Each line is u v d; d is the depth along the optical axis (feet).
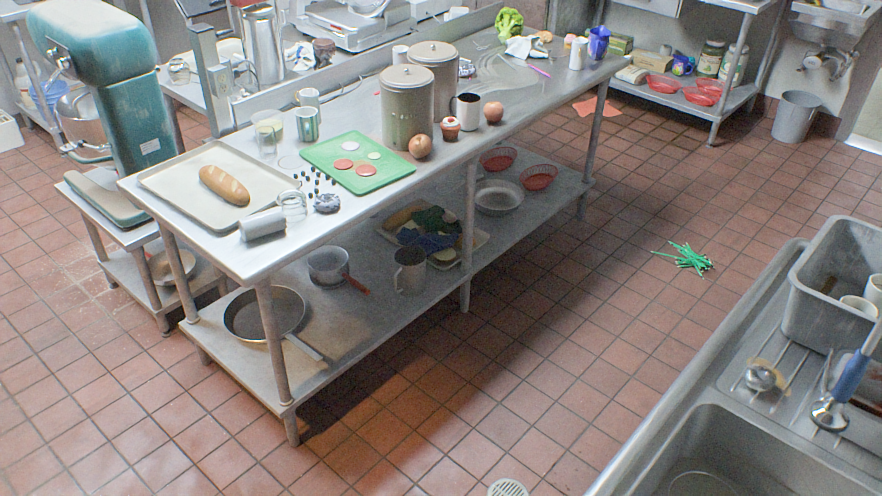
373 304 8.713
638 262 10.779
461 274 9.216
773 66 14.374
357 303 8.724
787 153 13.639
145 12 13.030
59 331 9.367
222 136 7.947
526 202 10.634
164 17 13.467
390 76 7.298
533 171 11.377
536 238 11.241
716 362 5.123
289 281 9.045
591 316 9.774
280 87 8.275
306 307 8.649
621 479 4.259
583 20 16.347
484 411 8.391
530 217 10.311
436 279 9.125
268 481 7.570
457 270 9.283
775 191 12.505
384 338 8.280
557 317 9.746
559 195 10.807
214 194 6.873
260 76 8.798
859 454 4.505
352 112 8.380
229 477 7.602
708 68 14.501
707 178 12.829
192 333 8.250
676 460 5.195
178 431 8.083
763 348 5.275
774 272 5.839
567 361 9.074
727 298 10.129
